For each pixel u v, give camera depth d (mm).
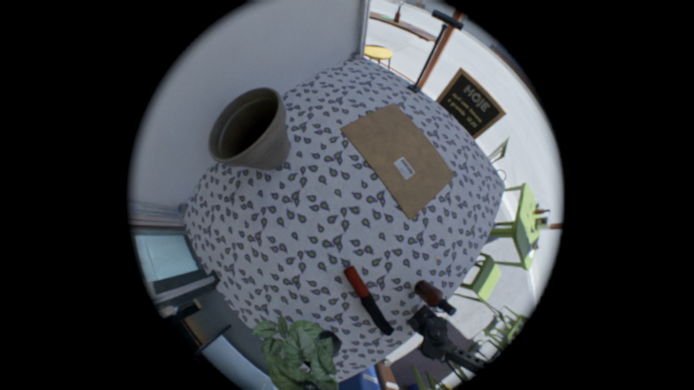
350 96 526
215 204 443
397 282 409
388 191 458
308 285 405
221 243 418
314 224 439
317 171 467
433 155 480
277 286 401
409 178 463
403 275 413
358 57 573
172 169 295
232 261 409
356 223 441
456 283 402
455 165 481
